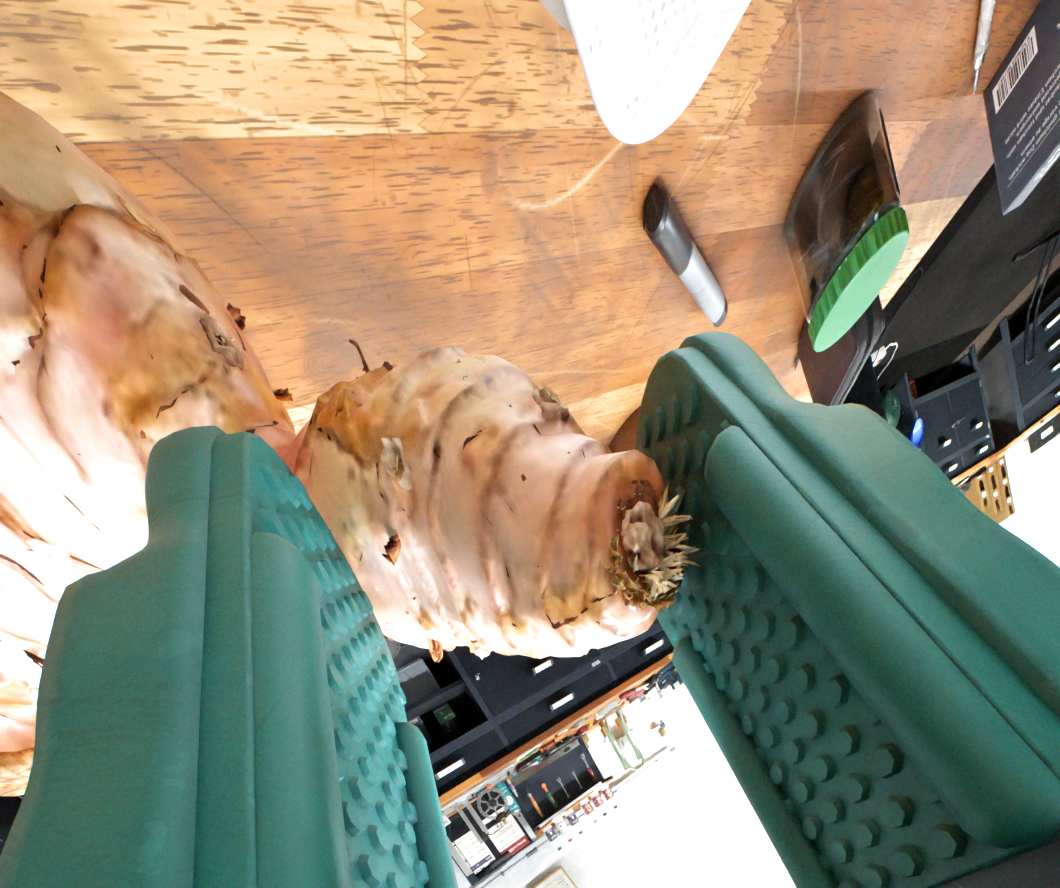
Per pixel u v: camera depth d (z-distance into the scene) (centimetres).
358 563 5.5
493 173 17.8
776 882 248.6
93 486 5.3
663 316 29.2
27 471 5.1
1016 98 28.1
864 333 33.8
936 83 26.3
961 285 216.0
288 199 15.2
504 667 172.8
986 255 204.8
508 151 17.5
